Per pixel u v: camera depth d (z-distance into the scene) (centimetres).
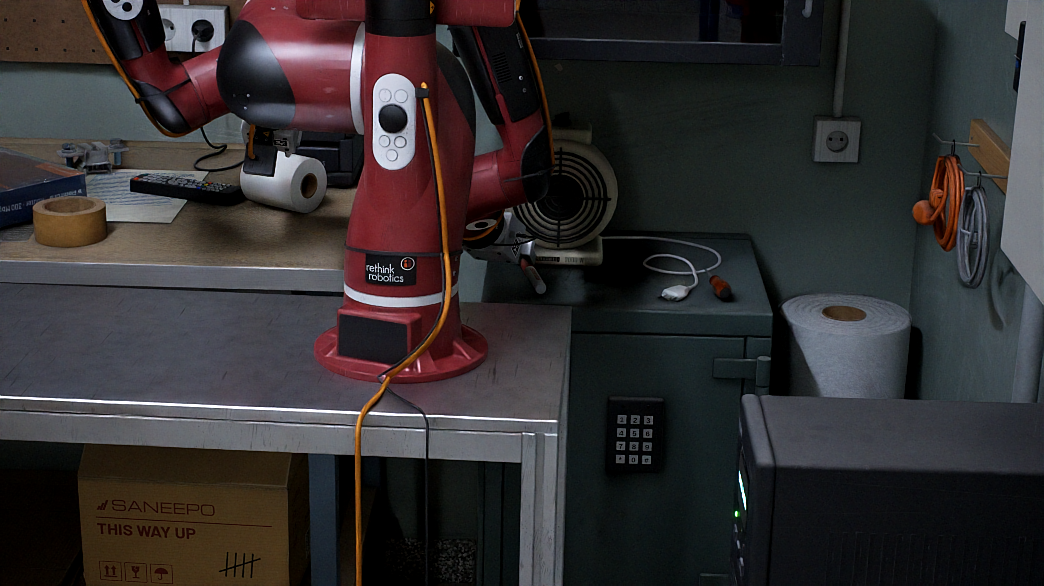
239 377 205.6
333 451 198.5
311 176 273.5
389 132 200.3
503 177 250.4
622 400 280.4
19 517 307.4
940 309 295.1
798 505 181.9
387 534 339.6
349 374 205.9
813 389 301.8
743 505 190.4
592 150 290.4
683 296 281.2
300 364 209.9
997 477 180.3
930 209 266.0
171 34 304.2
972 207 254.0
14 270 249.4
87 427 199.5
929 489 180.9
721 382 280.4
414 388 203.5
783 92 309.2
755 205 316.0
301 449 198.7
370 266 204.5
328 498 263.3
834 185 314.4
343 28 208.3
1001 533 182.3
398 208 202.7
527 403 199.9
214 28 301.9
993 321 259.1
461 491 336.2
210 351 213.3
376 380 204.8
